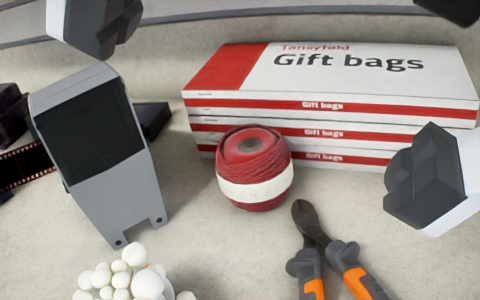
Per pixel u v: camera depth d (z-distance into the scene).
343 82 0.351
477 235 0.285
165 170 0.442
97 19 0.064
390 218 0.324
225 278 0.306
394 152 0.353
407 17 0.395
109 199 0.320
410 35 0.407
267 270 0.306
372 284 0.249
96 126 0.285
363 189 0.361
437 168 0.067
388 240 0.305
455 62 0.352
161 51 0.541
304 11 0.447
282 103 0.364
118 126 0.297
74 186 0.295
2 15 0.598
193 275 0.314
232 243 0.337
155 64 0.559
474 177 0.066
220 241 0.341
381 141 0.351
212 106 0.394
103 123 0.288
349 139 0.362
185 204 0.389
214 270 0.315
